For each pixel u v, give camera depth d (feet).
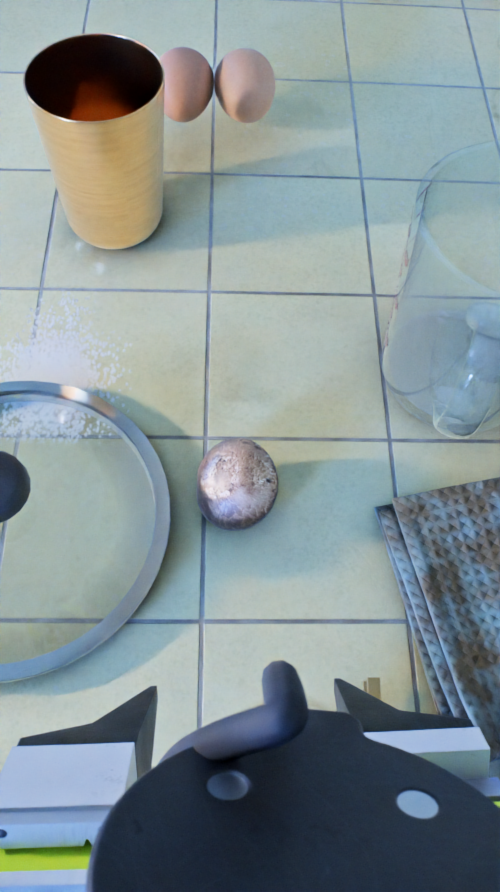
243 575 1.344
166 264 1.666
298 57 2.026
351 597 1.334
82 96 1.539
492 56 2.070
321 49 2.047
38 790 0.696
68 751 0.751
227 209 1.751
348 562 1.364
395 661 1.285
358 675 1.271
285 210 1.758
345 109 1.935
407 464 1.462
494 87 2.006
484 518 1.374
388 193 1.800
